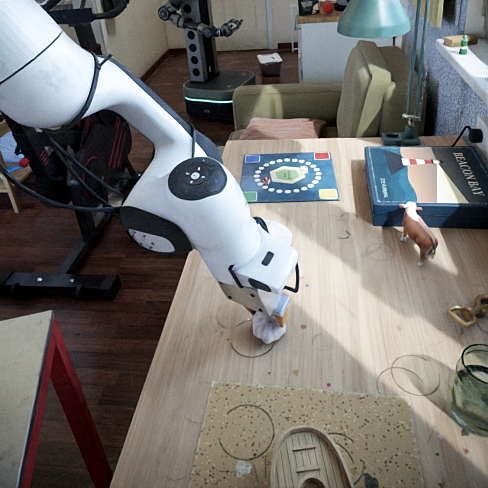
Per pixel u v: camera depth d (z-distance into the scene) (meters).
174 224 0.577
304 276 0.908
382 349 0.746
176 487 0.592
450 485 0.568
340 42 2.487
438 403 0.660
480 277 0.866
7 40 0.460
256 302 0.678
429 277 0.877
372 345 0.755
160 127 0.640
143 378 1.592
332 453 0.552
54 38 0.494
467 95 1.362
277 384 0.708
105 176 2.187
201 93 3.399
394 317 0.801
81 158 2.022
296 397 0.683
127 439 0.652
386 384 0.692
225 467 0.606
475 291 0.837
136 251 2.205
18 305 1.954
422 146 1.207
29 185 2.865
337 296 0.854
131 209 0.600
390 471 0.585
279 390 0.695
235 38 5.137
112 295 1.919
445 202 0.982
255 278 0.604
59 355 0.892
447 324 0.779
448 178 1.062
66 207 0.571
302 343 0.770
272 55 4.443
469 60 1.262
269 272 0.607
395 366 0.718
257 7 4.954
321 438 0.568
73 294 1.951
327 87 2.250
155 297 1.927
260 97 2.287
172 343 0.792
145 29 4.571
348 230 1.022
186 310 0.856
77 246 2.181
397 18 0.892
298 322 0.809
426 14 1.209
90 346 1.732
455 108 1.475
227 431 0.647
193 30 3.326
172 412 0.682
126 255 2.185
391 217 1.009
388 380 0.698
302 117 2.299
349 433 0.631
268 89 2.294
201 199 0.537
